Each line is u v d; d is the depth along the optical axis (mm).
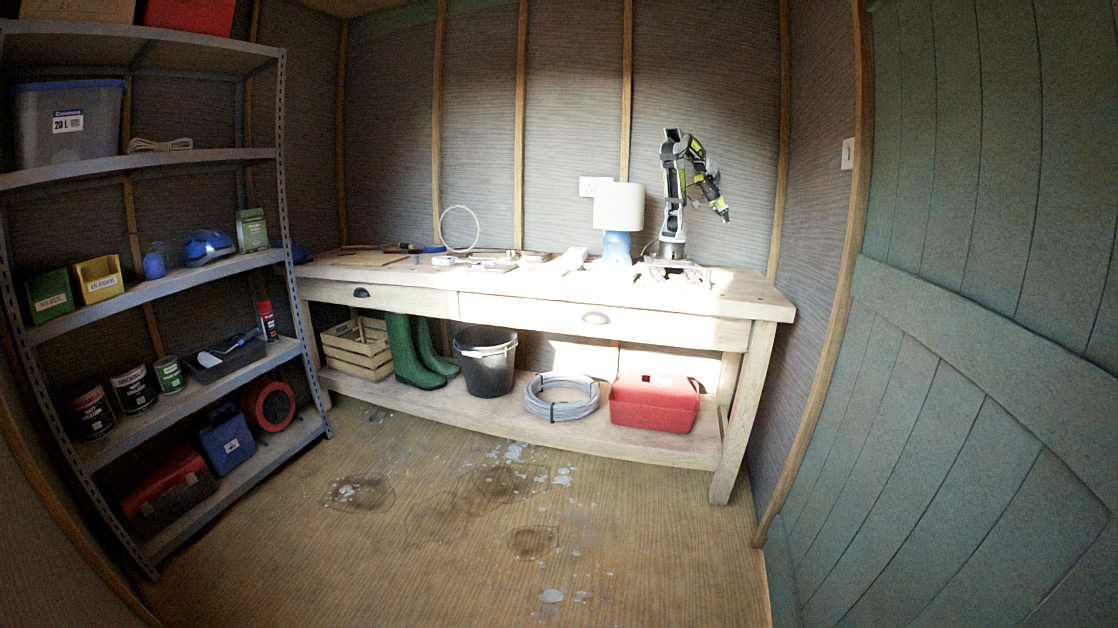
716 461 1276
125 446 605
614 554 1112
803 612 650
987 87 276
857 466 633
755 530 1170
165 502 750
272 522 1026
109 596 280
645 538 1176
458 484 1401
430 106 1638
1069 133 159
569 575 1029
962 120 348
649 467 1546
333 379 1664
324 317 1937
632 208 1286
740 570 1010
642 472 1516
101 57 427
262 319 1323
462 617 851
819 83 923
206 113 999
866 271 679
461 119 1626
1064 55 130
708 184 1352
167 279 801
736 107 1331
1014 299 278
